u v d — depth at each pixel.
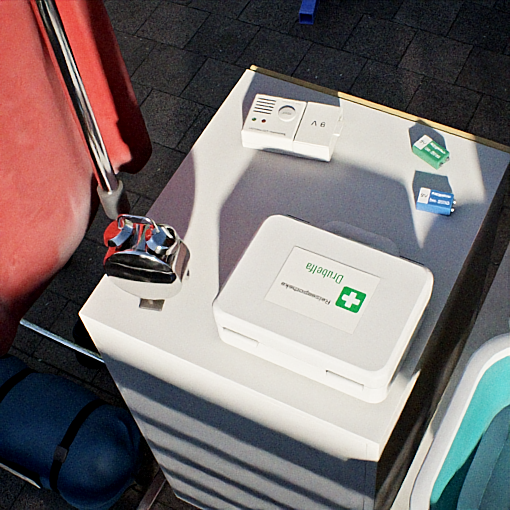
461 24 2.480
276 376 1.075
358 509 1.260
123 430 1.763
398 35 2.476
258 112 1.256
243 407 1.134
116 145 1.396
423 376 1.176
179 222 1.209
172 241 1.050
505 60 2.393
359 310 1.027
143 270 1.067
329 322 1.022
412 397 1.148
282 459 1.235
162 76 2.471
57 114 1.209
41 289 1.343
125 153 1.409
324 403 1.051
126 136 1.377
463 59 2.407
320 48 2.474
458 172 1.212
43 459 1.738
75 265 2.159
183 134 2.349
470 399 0.943
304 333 1.018
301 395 1.059
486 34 2.451
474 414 0.948
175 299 1.145
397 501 1.000
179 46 2.529
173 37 2.551
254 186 1.230
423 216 1.179
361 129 1.267
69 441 1.729
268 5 2.588
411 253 1.150
